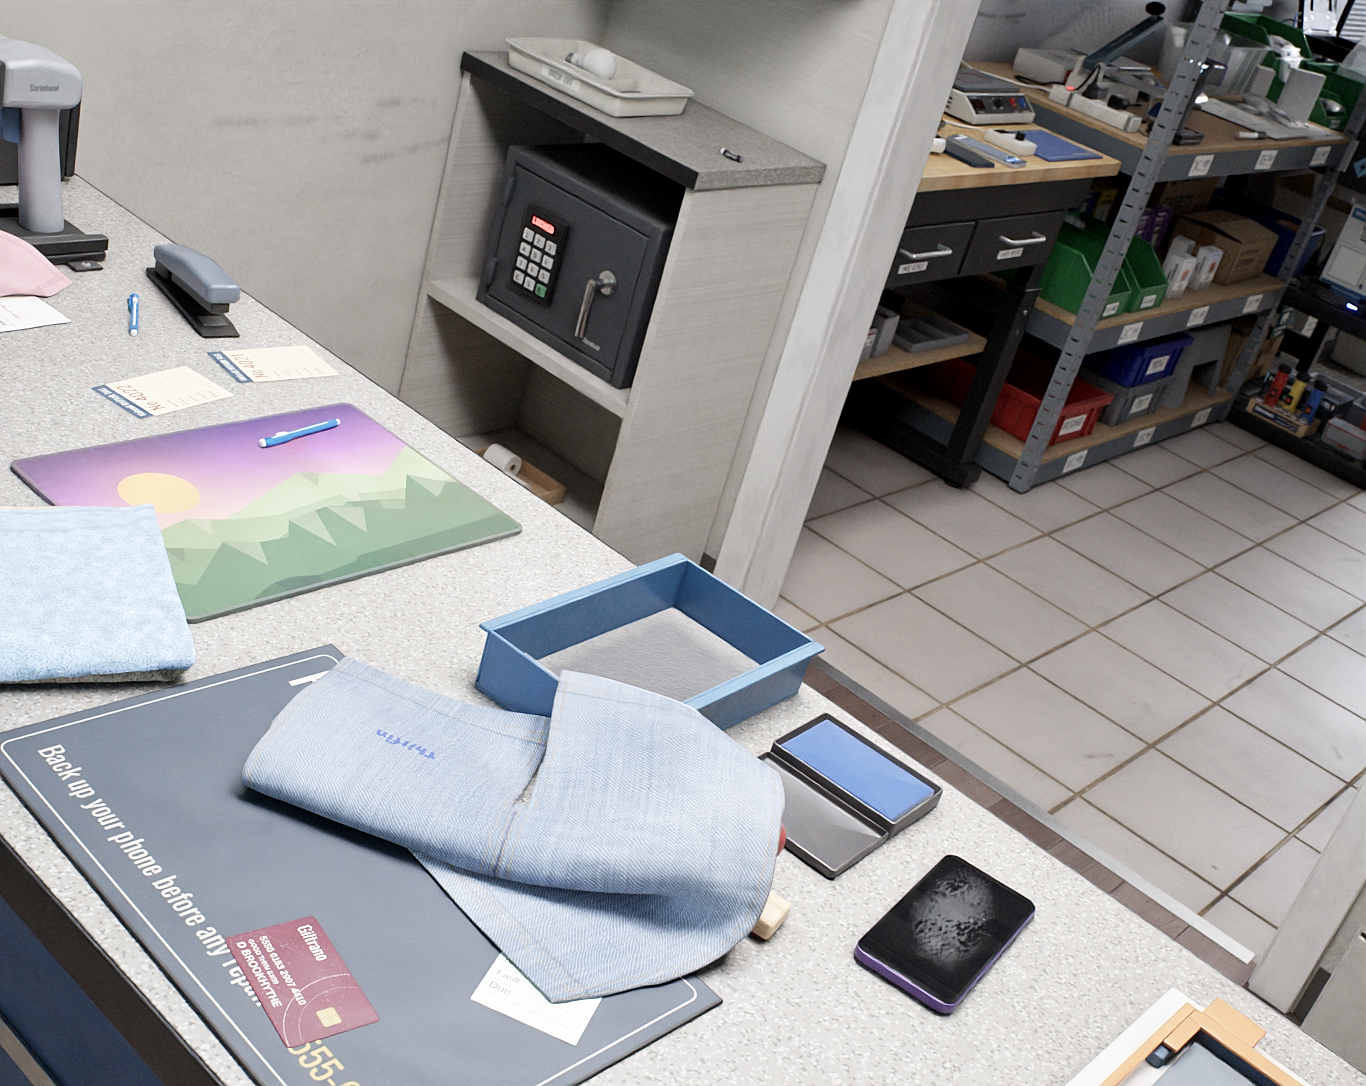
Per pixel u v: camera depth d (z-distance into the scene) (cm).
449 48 285.7
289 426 145.1
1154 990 109.0
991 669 332.7
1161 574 394.7
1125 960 111.0
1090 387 436.7
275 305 286.0
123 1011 88.1
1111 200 465.7
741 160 270.8
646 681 124.3
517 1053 89.6
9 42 154.2
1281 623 388.4
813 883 109.5
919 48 268.6
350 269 294.6
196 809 99.7
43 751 100.6
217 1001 87.3
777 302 296.3
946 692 320.1
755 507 309.4
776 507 309.5
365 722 108.2
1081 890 116.6
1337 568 426.9
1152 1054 100.9
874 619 338.0
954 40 273.9
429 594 128.0
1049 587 372.5
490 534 137.8
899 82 271.2
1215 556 412.8
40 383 141.0
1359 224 482.1
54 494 125.6
